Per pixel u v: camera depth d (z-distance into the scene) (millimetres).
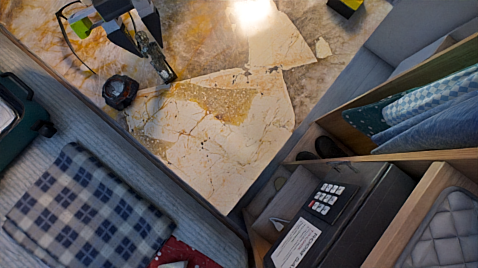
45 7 536
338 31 532
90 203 732
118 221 725
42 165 768
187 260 725
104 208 730
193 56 520
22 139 723
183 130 493
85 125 800
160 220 707
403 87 661
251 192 1324
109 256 709
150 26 354
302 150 1264
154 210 721
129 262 702
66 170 746
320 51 524
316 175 888
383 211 368
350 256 357
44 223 722
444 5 1009
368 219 366
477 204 288
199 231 742
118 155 783
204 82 510
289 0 543
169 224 713
